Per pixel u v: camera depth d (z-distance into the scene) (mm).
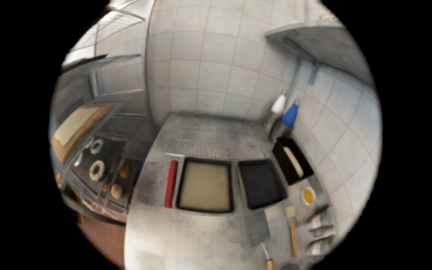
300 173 292
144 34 233
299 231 141
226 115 602
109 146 315
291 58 366
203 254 118
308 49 198
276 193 250
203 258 107
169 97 511
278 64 402
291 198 252
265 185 273
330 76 198
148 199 201
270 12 206
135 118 520
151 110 550
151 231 136
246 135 504
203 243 144
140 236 111
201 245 139
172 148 370
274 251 109
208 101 543
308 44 163
